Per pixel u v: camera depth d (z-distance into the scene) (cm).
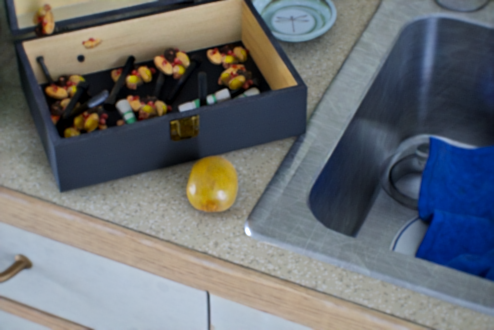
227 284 109.4
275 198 114.4
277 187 115.4
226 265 108.6
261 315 113.6
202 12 128.4
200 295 115.6
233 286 109.3
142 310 121.3
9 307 131.1
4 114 123.8
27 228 117.0
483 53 137.4
